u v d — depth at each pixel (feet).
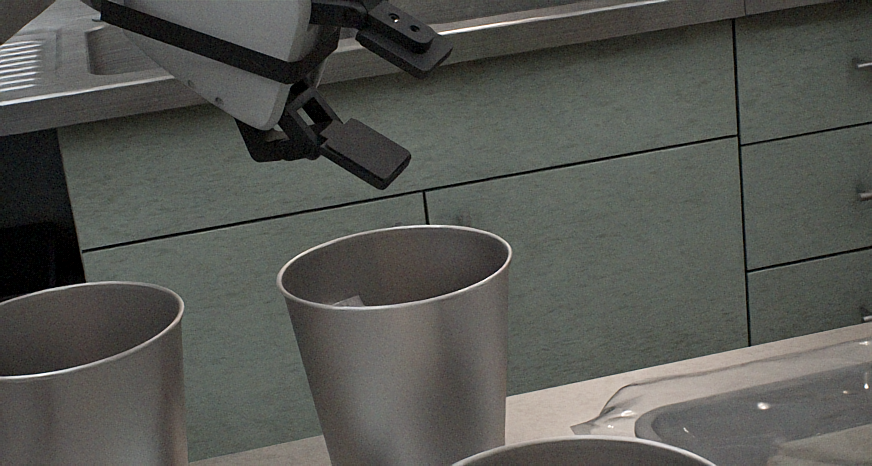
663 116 7.001
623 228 7.111
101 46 7.720
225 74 2.547
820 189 7.302
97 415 2.443
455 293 2.522
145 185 6.516
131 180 6.495
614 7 6.657
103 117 6.258
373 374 2.563
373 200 6.798
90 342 2.799
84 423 2.439
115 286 2.770
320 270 2.842
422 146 6.764
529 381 7.217
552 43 6.632
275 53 2.478
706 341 7.386
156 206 6.553
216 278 6.707
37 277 7.916
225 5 2.463
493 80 6.757
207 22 2.498
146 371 2.483
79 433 2.443
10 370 2.743
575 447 1.975
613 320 7.233
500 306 2.638
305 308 2.577
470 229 2.836
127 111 6.275
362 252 2.889
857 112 7.234
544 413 3.015
